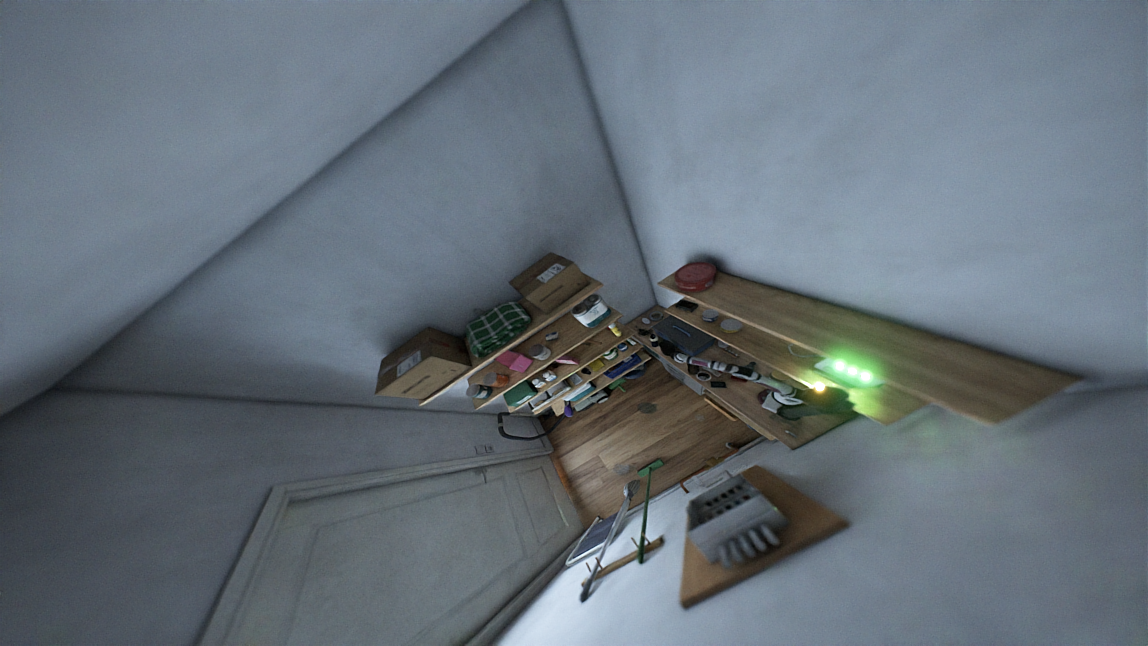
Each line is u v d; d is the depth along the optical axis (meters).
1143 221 0.298
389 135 0.618
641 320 1.981
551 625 0.778
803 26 0.360
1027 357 0.496
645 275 1.609
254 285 0.729
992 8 0.262
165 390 0.841
